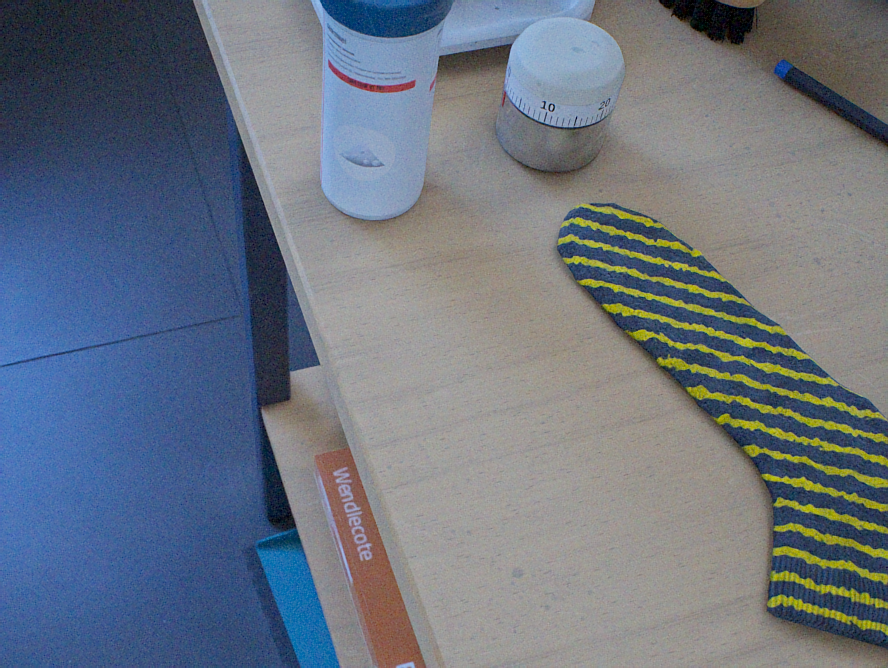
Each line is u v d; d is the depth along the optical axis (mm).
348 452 1139
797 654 466
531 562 478
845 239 587
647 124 619
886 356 549
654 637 465
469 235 569
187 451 1519
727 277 567
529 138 576
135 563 1431
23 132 1792
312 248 557
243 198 918
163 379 1575
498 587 471
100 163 1771
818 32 670
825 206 598
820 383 528
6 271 1650
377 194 550
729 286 553
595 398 524
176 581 1423
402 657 1033
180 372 1583
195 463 1511
